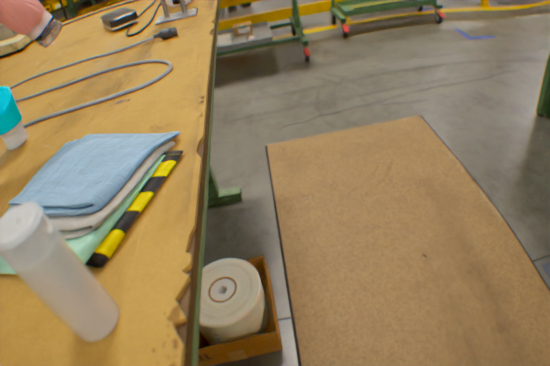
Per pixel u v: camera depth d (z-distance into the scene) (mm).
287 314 1142
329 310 1124
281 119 2087
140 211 298
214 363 1046
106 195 287
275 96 2325
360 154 1705
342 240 1326
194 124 409
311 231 1383
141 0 1118
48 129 471
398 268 1200
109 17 836
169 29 681
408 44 2638
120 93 507
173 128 410
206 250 1402
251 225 1466
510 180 1423
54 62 750
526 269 1096
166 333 214
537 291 1025
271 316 1141
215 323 965
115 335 218
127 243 279
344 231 1358
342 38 2932
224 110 2288
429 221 1331
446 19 2980
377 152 1696
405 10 3287
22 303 245
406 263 1209
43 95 589
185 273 247
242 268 1090
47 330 224
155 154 345
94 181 322
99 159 350
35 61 819
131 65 604
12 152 443
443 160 1578
